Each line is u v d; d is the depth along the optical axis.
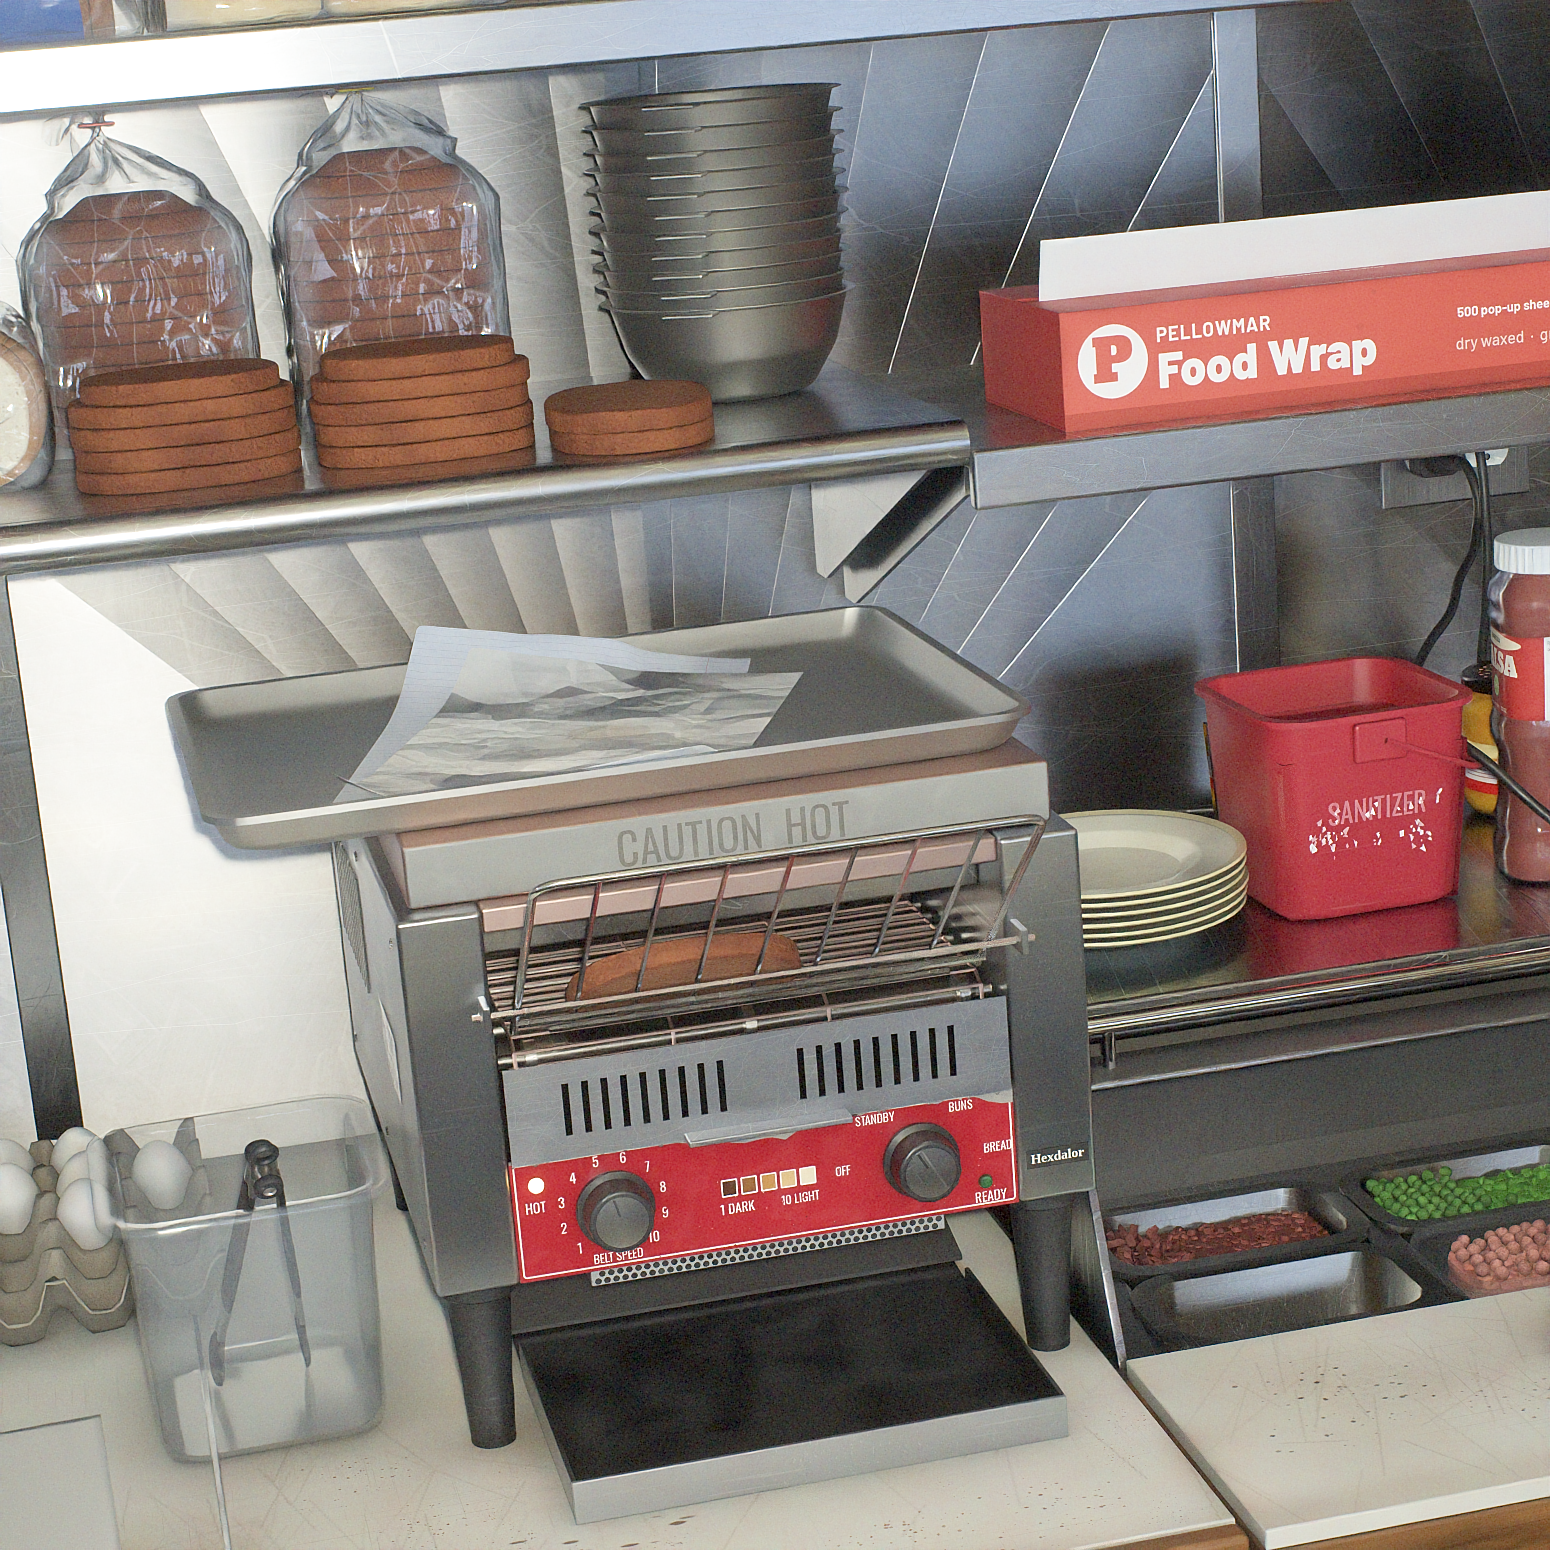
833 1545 1.605
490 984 1.806
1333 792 1.989
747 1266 1.888
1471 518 2.310
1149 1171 2.042
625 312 1.945
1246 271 1.950
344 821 1.656
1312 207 2.228
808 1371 1.785
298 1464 1.738
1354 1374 1.745
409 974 1.646
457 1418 1.778
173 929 2.163
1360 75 2.213
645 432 1.789
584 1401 1.769
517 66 1.748
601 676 1.957
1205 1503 1.617
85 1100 2.176
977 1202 1.753
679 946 1.647
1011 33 2.150
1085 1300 1.849
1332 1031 1.907
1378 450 1.895
